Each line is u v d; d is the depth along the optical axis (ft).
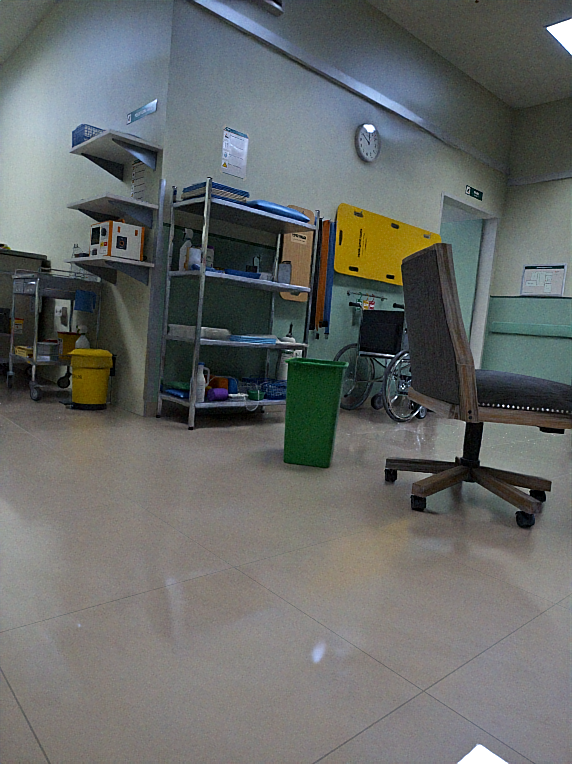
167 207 11.185
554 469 10.005
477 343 20.507
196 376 10.466
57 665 3.240
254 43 12.062
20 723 2.765
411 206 16.506
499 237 20.215
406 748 2.836
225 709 3.001
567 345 18.410
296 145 13.230
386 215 15.790
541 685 3.479
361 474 8.362
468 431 7.367
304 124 13.311
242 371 13.027
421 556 5.387
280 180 13.043
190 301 11.831
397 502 7.097
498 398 6.419
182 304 11.710
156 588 4.268
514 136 19.827
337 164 14.225
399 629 3.994
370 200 15.251
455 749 2.861
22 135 18.009
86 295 12.437
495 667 3.629
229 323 12.594
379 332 14.335
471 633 4.030
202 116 11.446
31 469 7.069
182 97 11.090
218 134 11.757
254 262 12.844
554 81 17.456
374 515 6.496
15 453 7.757
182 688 3.139
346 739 2.861
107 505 6.006
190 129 11.302
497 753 2.860
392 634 3.918
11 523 5.272
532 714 3.193
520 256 19.634
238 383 12.994
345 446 10.343
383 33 14.731
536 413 6.456
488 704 3.246
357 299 15.100
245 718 2.946
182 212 11.427
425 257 6.590
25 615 3.732
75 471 7.158
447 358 6.422
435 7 14.173
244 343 11.137
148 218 11.264
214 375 11.988
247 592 4.338
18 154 18.329
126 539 5.145
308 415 8.476
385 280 15.869
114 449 8.503
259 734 2.840
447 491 7.847
